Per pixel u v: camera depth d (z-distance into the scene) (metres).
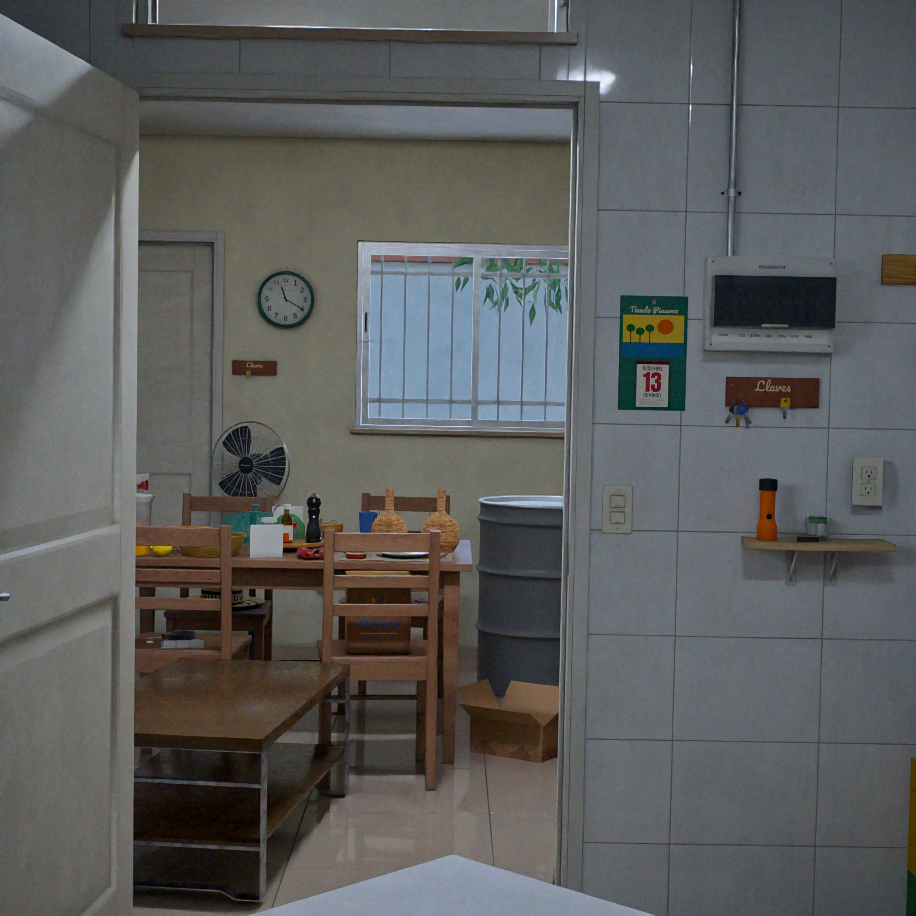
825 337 3.697
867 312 3.757
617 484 3.775
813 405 3.755
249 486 7.604
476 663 7.941
